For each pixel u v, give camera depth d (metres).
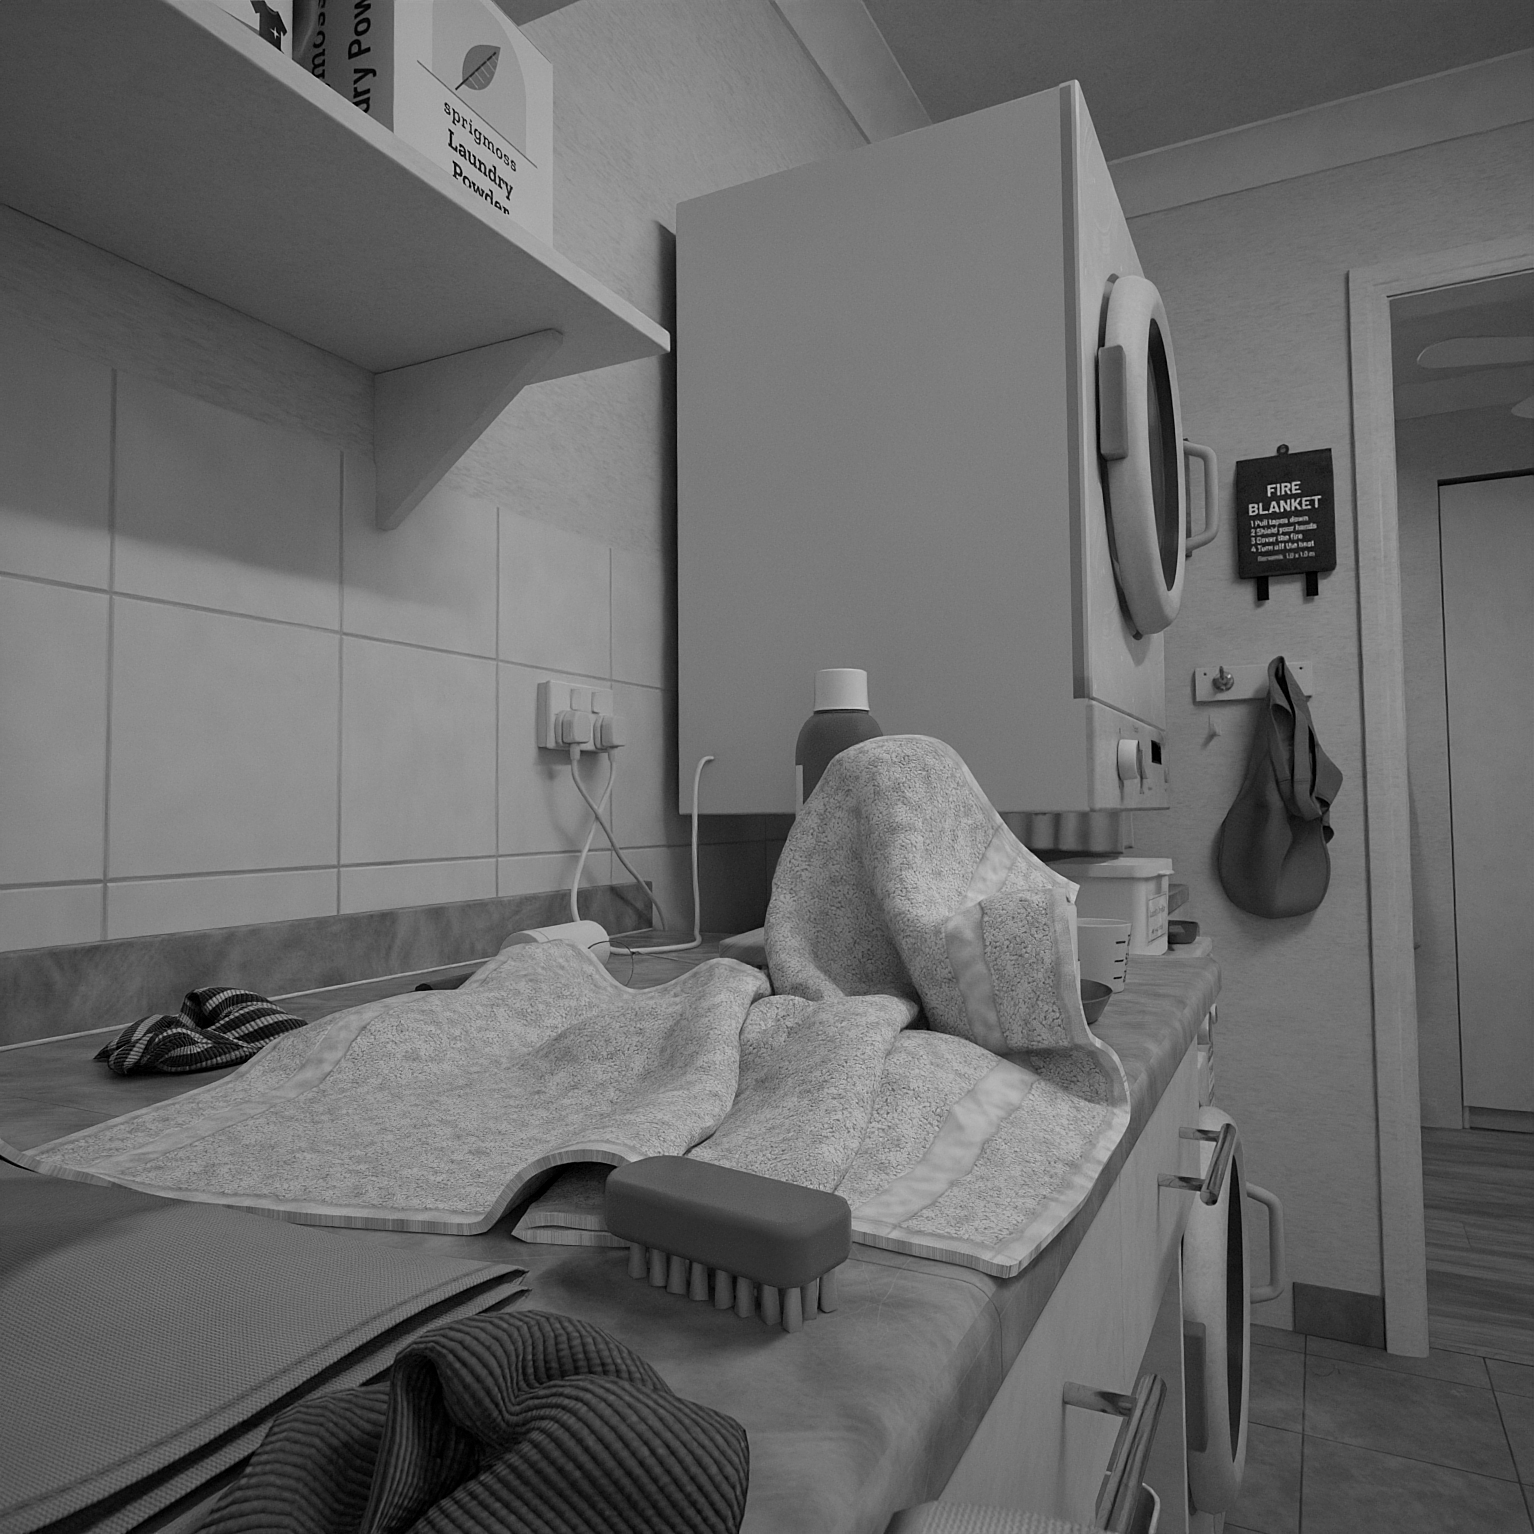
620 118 1.352
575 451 1.248
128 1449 0.224
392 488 0.967
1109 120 2.196
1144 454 1.223
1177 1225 0.875
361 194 0.698
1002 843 0.657
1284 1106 2.191
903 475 1.246
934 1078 0.476
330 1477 0.217
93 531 0.750
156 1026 0.667
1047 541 1.168
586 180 1.283
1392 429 2.150
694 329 1.383
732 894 1.541
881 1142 0.438
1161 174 2.333
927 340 1.239
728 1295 0.317
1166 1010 0.776
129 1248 0.318
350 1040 0.594
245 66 0.577
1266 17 1.913
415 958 0.985
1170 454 1.550
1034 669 1.169
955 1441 0.287
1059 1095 0.501
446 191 0.702
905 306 1.253
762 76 1.713
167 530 0.798
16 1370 0.255
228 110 0.613
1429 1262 2.486
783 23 1.789
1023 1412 0.437
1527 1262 2.481
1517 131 2.075
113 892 0.754
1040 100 1.190
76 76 0.584
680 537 1.380
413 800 1.006
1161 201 2.358
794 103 1.819
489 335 0.905
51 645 0.722
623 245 1.349
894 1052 0.495
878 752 0.650
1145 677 1.491
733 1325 0.307
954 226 1.230
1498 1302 2.283
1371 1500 1.637
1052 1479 0.477
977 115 1.222
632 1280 0.337
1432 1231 2.666
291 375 0.903
